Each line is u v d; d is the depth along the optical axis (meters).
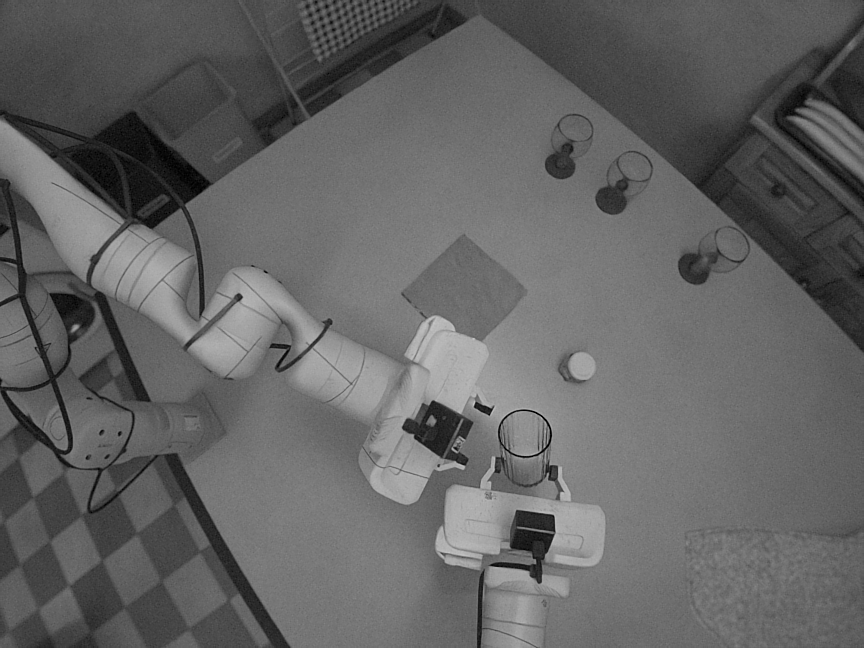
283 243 0.928
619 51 1.457
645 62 1.395
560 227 0.898
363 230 0.926
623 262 0.860
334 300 0.871
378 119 1.038
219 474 0.754
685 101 1.360
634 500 0.692
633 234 0.881
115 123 1.404
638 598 0.630
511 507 0.467
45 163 0.309
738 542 0.642
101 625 1.208
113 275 0.306
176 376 0.831
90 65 1.230
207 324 0.329
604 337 0.806
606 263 0.861
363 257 0.902
